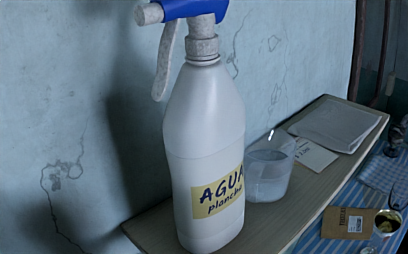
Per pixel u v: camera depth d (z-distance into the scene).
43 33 0.261
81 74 0.305
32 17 0.247
